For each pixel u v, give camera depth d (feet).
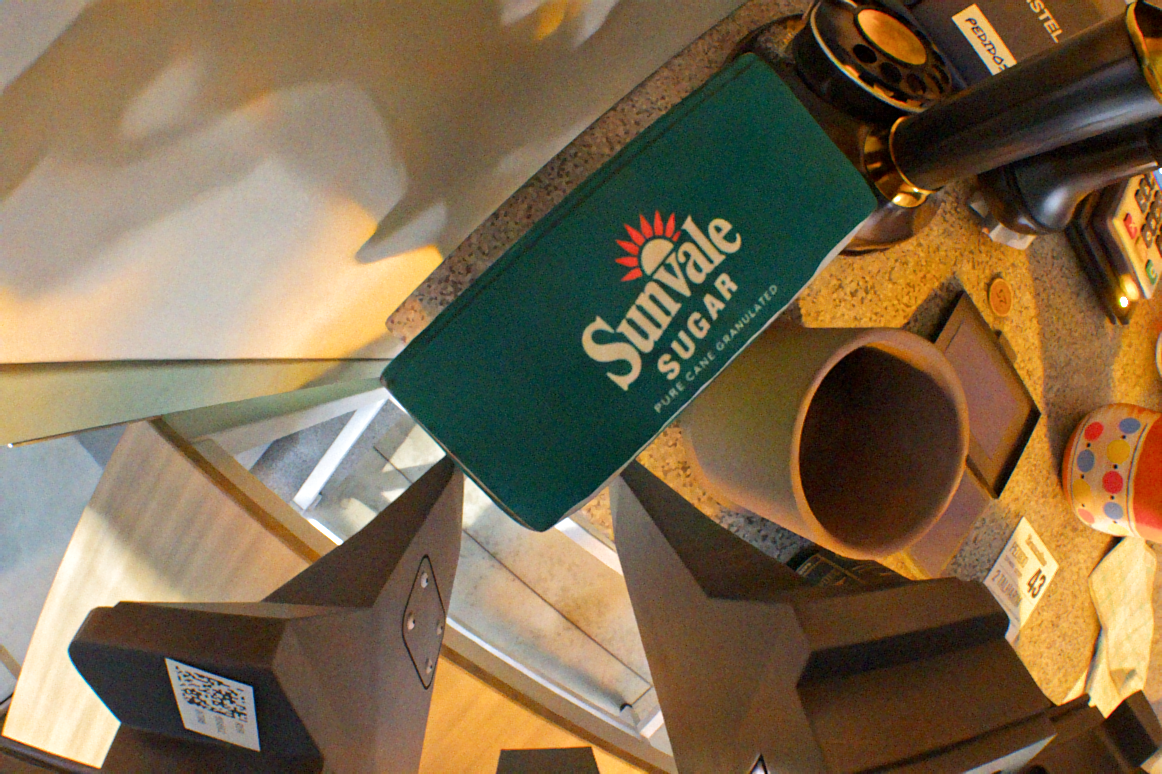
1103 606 1.133
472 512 3.824
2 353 0.297
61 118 0.220
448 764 0.962
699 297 0.300
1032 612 1.096
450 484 0.351
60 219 0.276
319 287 0.870
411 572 0.280
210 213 0.447
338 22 0.377
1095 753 0.170
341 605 0.226
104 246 0.341
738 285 0.304
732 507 0.844
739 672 0.211
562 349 0.293
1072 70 0.356
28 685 0.805
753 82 0.297
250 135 0.409
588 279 0.291
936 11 0.809
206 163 0.386
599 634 4.037
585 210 0.289
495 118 0.895
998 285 0.986
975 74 0.855
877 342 0.621
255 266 0.615
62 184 0.257
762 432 0.609
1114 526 0.903
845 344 0.552
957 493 0.969
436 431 0.289
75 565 0.819
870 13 0.681
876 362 0.704
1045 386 1.039
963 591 0.171
